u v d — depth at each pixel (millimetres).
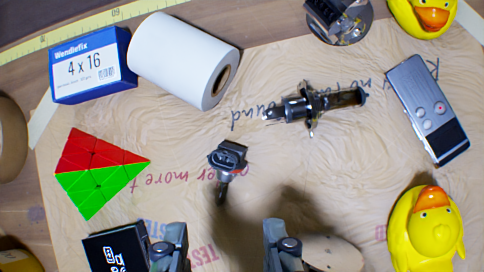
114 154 394
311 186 370
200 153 393
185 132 397
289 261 224
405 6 324
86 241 396
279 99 378
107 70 376
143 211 404
